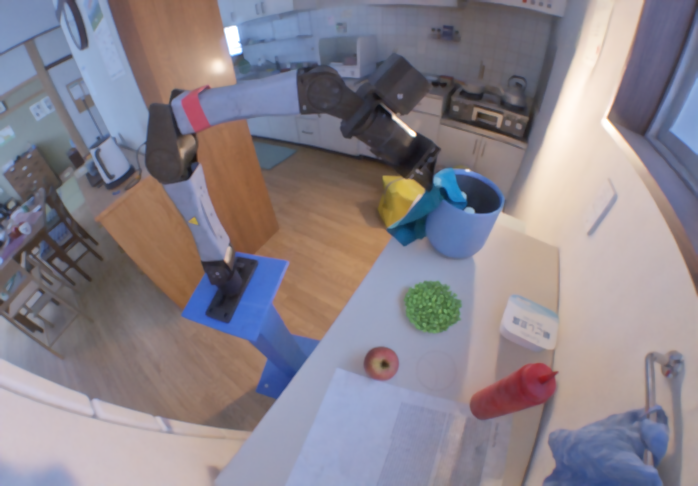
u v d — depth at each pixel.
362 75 1.982
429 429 0.337
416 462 0.303
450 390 0.377
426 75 1.991
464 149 1.806
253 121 2.875
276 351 0.803
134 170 0.978
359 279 1.572
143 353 1.255
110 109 1.059
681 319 0.128
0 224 1.285
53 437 0.142
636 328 0.197
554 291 0.476
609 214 0.345
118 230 0.878
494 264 0.547
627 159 0.302
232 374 1.195
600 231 0.368
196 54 0.856
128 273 1.713
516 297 0.438
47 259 1.355
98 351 1.236
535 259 0.543
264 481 0.291
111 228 0.845
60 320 1.385
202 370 1.205
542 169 0.965
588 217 0.425
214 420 1.021
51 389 0.201
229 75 1.052
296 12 2.102
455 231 0.481
